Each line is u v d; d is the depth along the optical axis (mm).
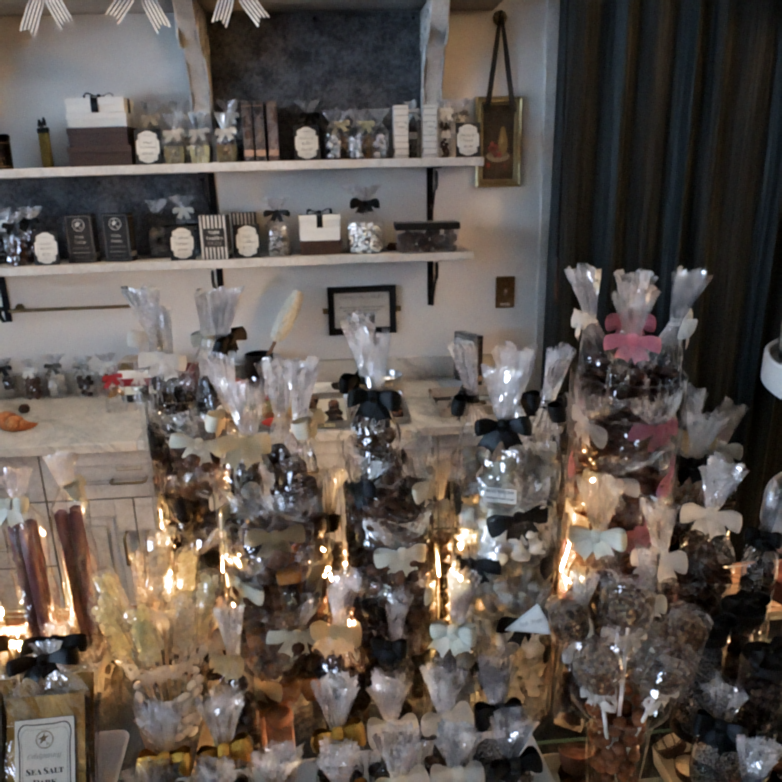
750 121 2318
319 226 2250
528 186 2436
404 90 2303
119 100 2083
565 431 2583
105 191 2311
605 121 2287
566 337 2464
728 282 2486
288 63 2248
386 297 2501
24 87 2204
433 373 2581
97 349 2467
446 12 2037
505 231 2474
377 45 2255
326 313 2499
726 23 2189
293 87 2270
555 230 2362
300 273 2454
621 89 2220
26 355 2451
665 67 2246
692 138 2338
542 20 2283
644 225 2390
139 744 2101
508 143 2381
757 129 2335
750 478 2727
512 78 2328
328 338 2530
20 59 2180
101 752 767
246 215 2302
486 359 2583
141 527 2128
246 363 2419
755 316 2520
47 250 2181
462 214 2444
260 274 2442
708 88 2269
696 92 2293
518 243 2491
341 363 2539
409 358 2556
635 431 799
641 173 2342
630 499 828
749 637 796
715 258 2479
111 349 2472
